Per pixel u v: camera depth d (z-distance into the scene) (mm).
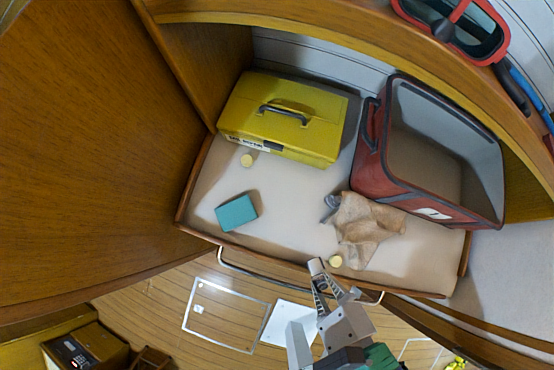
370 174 380
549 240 146
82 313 1045
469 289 395
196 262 1344
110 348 973
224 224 483
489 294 305
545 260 143
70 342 738
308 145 447
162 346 1203
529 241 220
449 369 981
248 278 1323
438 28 127
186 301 1288
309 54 484
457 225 418
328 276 346
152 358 1171
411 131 517
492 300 283
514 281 231
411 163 519
